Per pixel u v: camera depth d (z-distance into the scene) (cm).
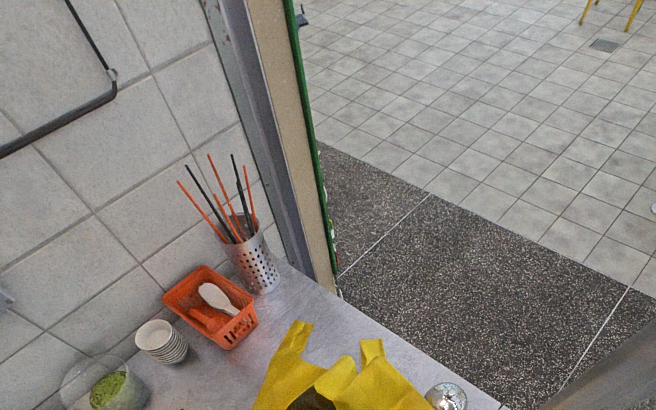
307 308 69.3
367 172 223.6
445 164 222.8
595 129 230.1
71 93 39.7
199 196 58.6
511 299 173.4
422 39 298.5
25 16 34.1
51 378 57.4
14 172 39.9
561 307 169.7
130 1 39.1
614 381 16.3
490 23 304.5
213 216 62.9
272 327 67.8
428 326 169.1
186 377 63.9
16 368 52.4
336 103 261.6
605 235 188.6
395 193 213.2
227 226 62.9
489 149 227.0
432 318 171.1
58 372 57.7
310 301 70.1
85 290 53.4
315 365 63.5
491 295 175.2
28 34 34.9
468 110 247.9
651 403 146.0
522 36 291.0
